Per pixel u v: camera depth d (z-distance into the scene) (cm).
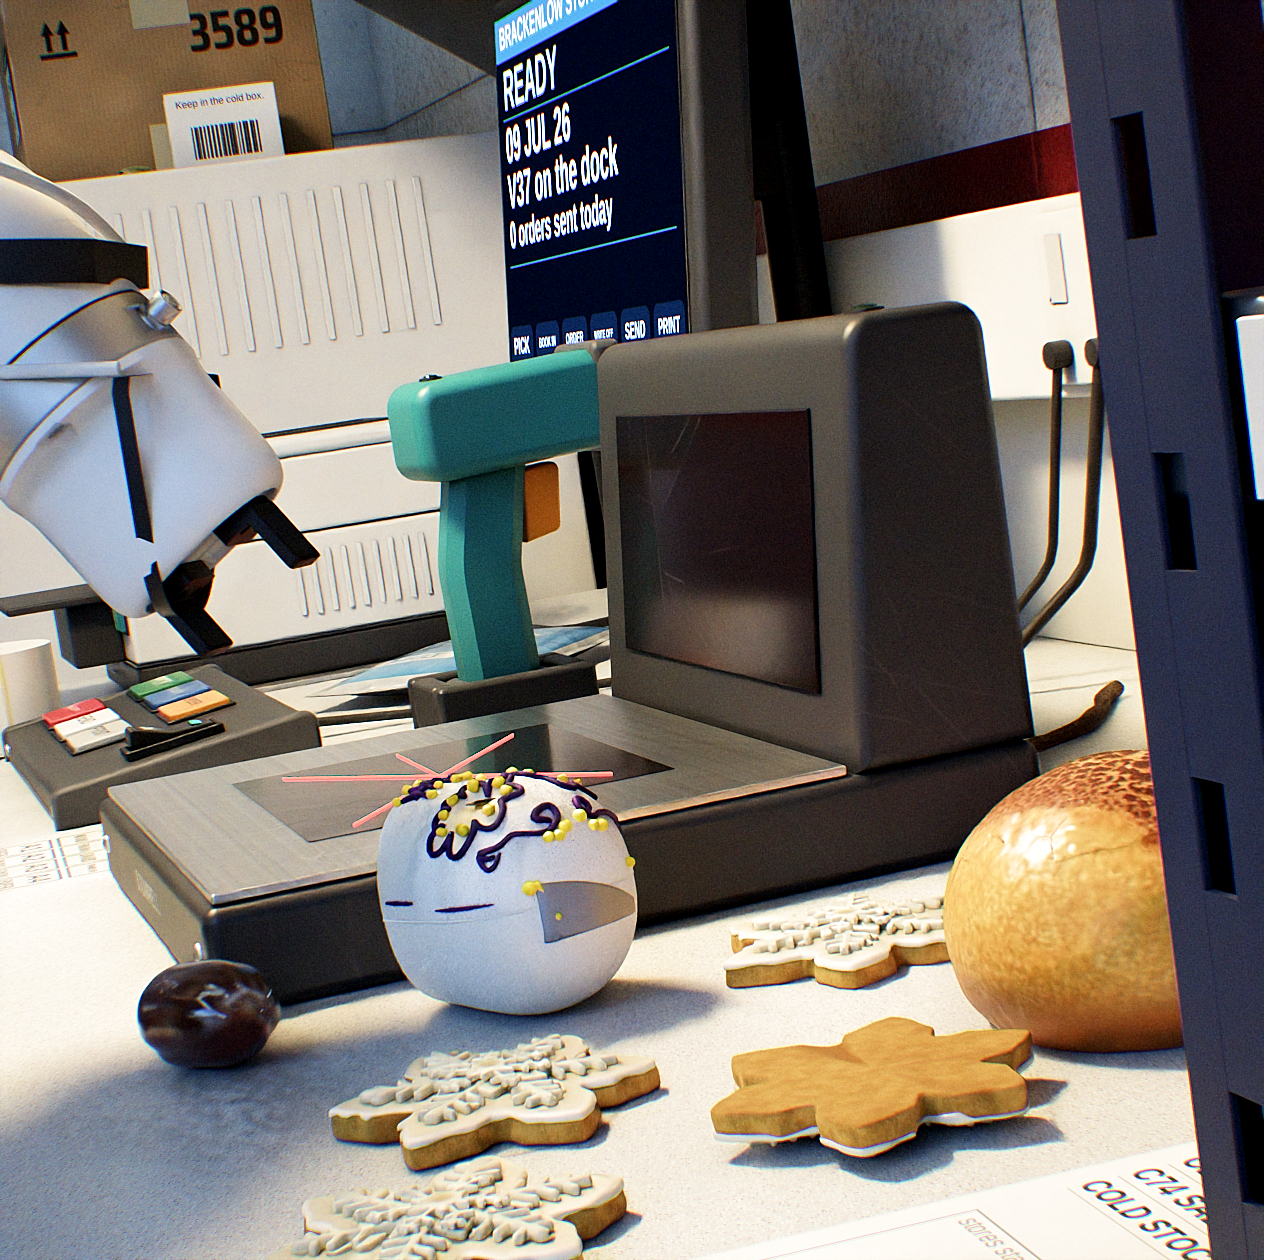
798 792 92.5
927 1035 68.5
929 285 144.1
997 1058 66.0
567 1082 70.5
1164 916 67.4
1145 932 67.3
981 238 137.1
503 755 106.5
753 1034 75.8
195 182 205.7
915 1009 76.0
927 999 76.9
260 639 176.5
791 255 155.3
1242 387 37.1
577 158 153.0
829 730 95.5
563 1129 67.9
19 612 175.0
